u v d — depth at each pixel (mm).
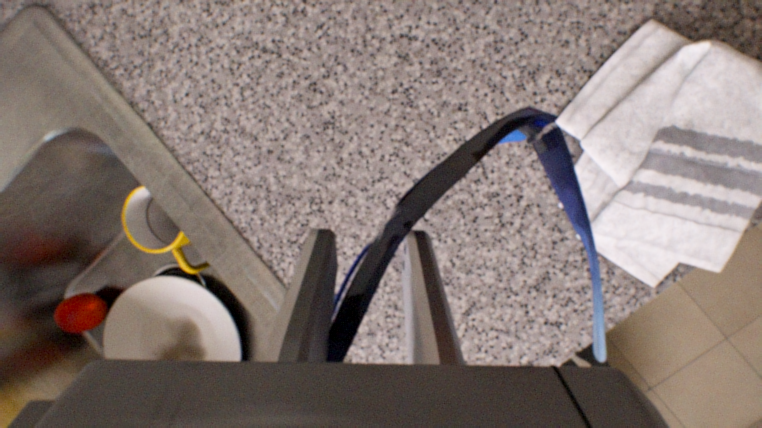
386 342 263
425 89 244
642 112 213
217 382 50
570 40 231
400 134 249
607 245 235
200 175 269
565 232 242
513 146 241
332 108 253
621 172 217
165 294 456
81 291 482
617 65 224
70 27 271
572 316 246
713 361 1079
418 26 241
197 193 266
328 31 249
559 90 234
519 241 246
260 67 256
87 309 442
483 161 244
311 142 257
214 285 459
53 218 358
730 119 197
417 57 243
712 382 1084
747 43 220
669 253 222
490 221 247
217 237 268
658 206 208
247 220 267
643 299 239
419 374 51
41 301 455
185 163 269
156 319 467
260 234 267
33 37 272
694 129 198
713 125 198
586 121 229
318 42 250
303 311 77
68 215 370
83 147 310
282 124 258
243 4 254
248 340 460
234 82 259
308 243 103
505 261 248
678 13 223
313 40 250
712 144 199
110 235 455
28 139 280
